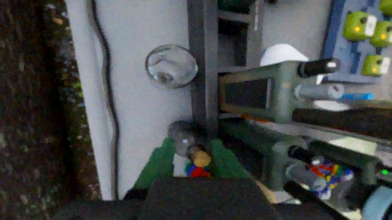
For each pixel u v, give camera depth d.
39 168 0.570
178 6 0.174
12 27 0.480
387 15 0.284
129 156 0.191
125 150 0.188
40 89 0.557
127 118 0.181
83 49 0.153
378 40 0.269
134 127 0.186
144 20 0.166
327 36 0.256
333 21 0.248
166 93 0.190
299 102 0.087
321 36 0.260
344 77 0.271
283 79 0.083
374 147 0.409
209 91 0.143
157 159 0.088
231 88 0.123
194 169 0.201
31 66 0.528
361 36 0.250
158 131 0.197
